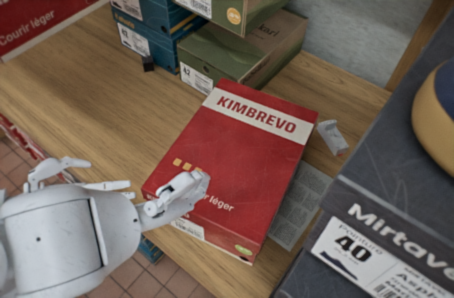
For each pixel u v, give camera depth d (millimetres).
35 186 532
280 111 749
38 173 522
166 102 927
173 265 1461
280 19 963
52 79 966
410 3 842
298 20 962
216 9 709
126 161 813
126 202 378
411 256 211
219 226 591
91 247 320
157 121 887
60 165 533
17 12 601
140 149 834
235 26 706
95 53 1036
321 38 1065
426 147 208
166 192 403
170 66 995
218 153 680
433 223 193
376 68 1012
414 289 239
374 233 221
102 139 849
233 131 714
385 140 226
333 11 983
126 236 362
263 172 657
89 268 310
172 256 713
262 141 701
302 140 704
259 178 648
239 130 716
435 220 194
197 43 891
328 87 979
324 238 274
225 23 719
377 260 245
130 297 1382
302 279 419
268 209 611
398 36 912
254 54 871
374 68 1016
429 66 271
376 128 232
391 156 219
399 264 231
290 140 703
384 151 221
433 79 208
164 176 645
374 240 225
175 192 405
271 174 654
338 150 817
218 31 923
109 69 997
